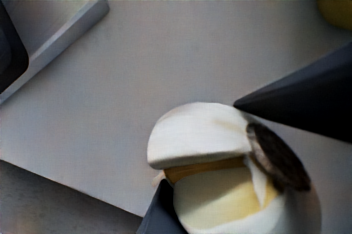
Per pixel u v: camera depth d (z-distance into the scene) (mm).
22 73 76
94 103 83
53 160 108
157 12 61
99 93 80
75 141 96
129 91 75
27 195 167
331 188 59
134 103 76
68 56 80
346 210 59
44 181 198
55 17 62
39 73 90
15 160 124
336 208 60
